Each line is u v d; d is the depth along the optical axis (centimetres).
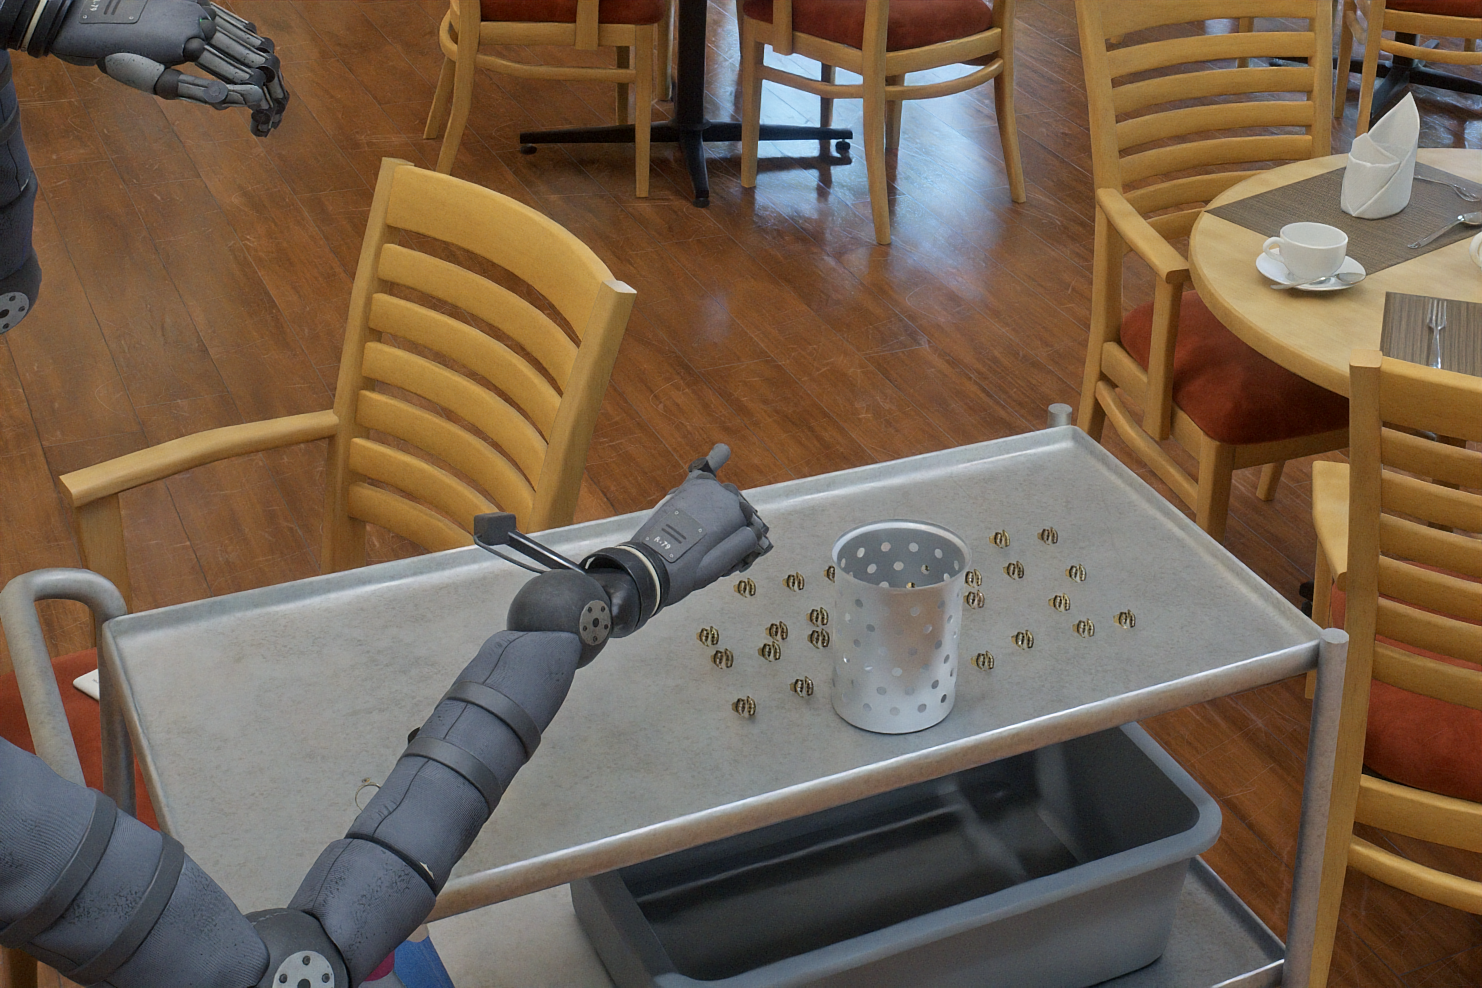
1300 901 202.8
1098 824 219.7
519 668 157.5
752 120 524.6
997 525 216.8
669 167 538.5
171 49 160.4
